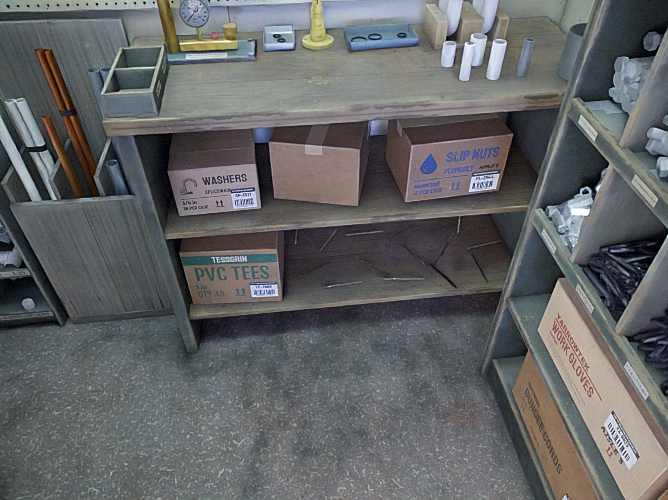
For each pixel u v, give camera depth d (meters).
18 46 1.529
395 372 1.808
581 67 1.059
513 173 1.723
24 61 1.558
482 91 1.321
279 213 1.578
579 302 1.241
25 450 1.618
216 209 1.572
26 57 1.551
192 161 1.494
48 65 1.479
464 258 1.954
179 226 1.536
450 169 1.561
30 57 1.553
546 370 1.342
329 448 1.613
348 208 1.595
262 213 1.579
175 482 1.543
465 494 1.515
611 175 1.002
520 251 1.401
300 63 1.443
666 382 0.946
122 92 1.197
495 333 1.635
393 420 1.680
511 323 1.610
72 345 1.898
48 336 1.927
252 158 1.504
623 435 1.096
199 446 1.620
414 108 1.288
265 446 1.619
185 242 1.665
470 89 1.329
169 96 1.307
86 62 1.579
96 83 1.514
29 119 1.569
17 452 1.614
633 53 1.052
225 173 1.492
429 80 1.367
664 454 0.982
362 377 1.794
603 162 1.228
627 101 1.039
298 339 1.911
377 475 1.554
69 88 1.625
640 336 1.004
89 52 1.561
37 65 1.570
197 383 1.780
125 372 1.814
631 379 0.983
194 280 1.717
